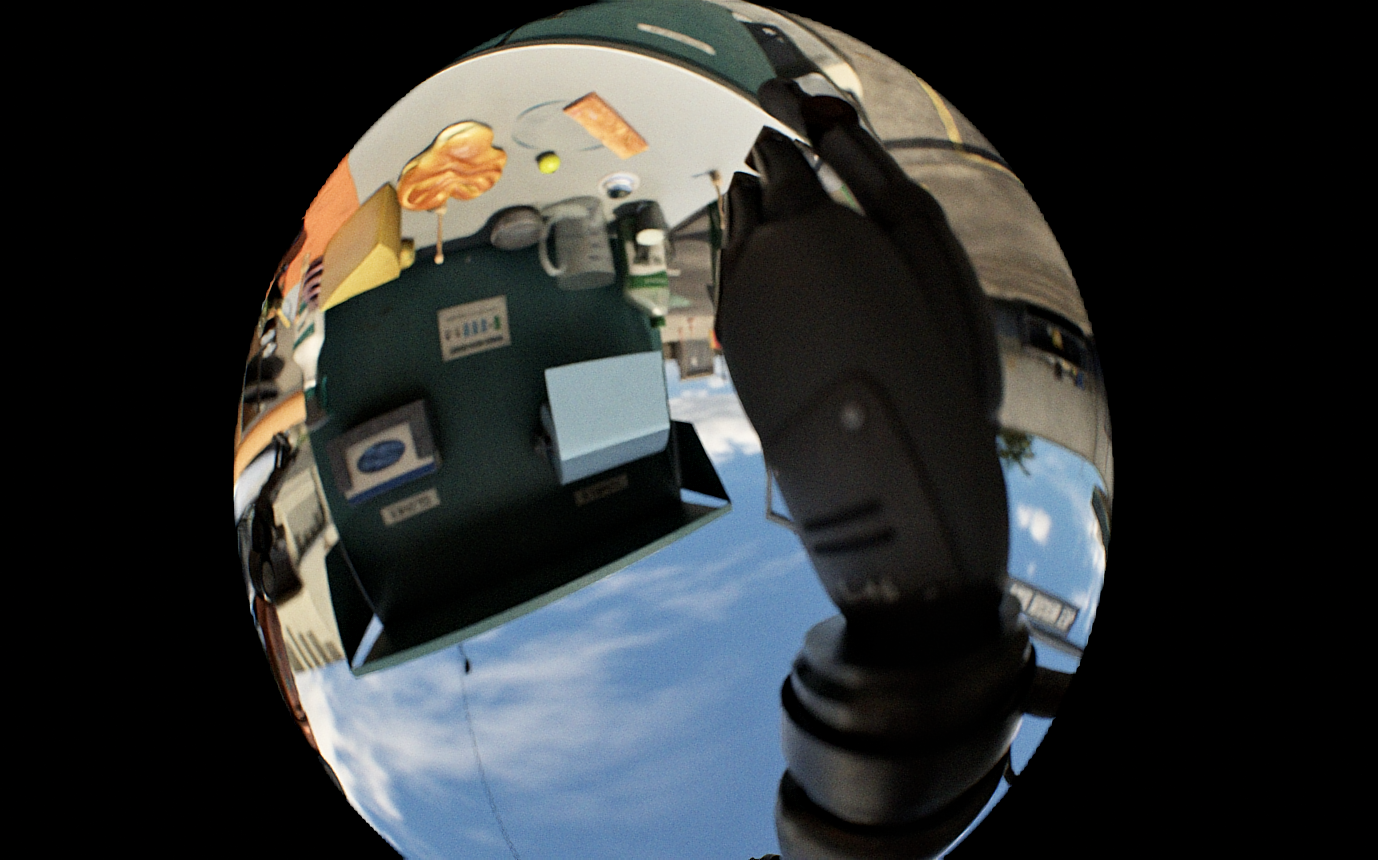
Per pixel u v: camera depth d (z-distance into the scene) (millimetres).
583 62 87
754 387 55
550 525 658
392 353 364
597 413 498
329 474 307
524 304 508
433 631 403
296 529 3557
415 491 452
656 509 836
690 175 354
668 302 5878
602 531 747
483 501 551
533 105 131
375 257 155
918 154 587
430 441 398
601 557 616
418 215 220
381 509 405
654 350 718
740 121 210
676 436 812
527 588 537
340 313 250
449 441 482
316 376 210
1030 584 908
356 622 313
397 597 443
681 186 389
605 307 615
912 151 594
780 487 60
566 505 673
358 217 107
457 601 523
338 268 125
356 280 159
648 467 788
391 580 431
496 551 587
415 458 392
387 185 109
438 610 488
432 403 442
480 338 472
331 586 264
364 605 369
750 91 175
